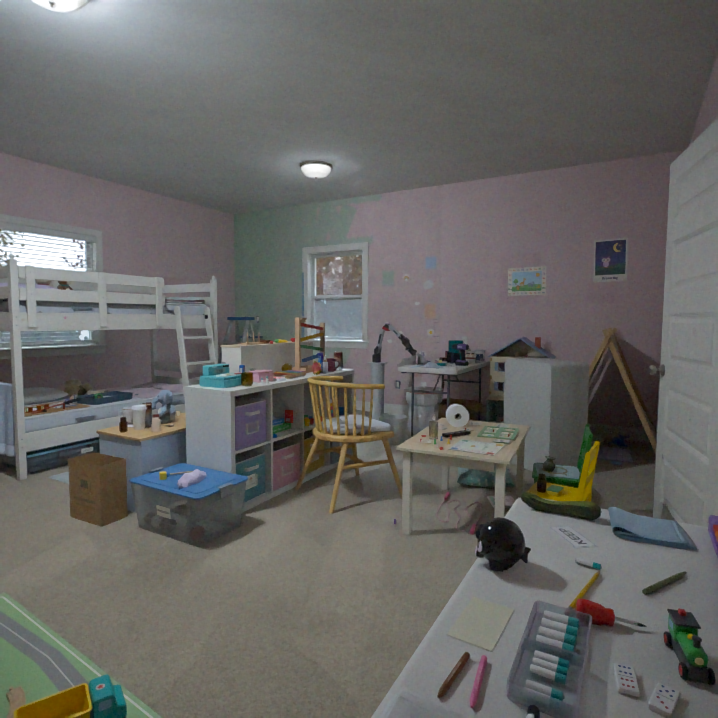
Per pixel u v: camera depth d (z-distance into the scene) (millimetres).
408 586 2179
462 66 3040
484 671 622
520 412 3907
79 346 5338
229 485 2652
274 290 7032
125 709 1380
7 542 2592
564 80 3212
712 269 2008
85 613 1970
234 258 7379
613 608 766
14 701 1493
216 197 6328
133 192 5870
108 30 2675
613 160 4808
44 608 2003
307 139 4280
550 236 5139
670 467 2476
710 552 953
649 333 4745
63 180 5154
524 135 4168
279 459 3323
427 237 5822
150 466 2988
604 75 3144
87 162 4933
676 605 775
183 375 4700
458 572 2302
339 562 2392
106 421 4158
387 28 2647
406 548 2542
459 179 5477
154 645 1778
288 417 3522
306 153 4641
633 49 2842
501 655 658
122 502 2902
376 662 1695
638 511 3048
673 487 2409
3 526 2791
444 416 5194
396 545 2575
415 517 2942
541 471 2874
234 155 4705
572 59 2953
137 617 1945
